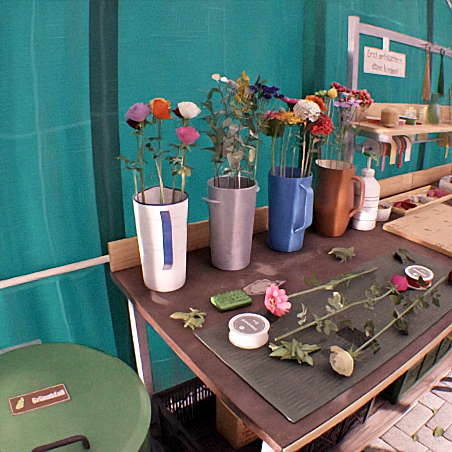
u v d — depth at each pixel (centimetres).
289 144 167.1
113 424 67.8
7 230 112.9
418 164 239.0
